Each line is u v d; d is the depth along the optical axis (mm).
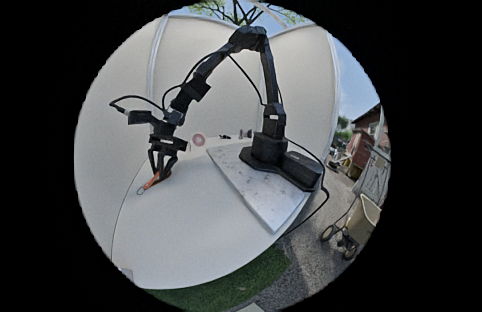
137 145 217
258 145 254
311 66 206
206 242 88
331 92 194
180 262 52
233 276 258
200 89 180
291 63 295
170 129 184
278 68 392
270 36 234
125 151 143
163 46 141
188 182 198
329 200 732
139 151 229
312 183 145
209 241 90
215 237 97
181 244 77
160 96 314
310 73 239
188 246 77
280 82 438
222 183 206
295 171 182
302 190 157
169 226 96
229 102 543
